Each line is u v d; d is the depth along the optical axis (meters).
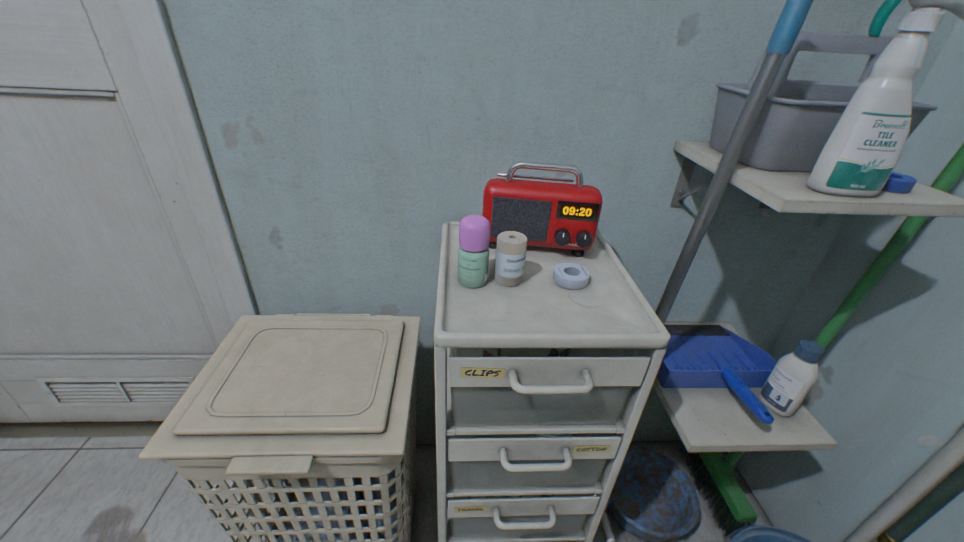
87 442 1.155
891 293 0.774
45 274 0.946
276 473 0.548
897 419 0.760
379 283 0.895
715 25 0.662
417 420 1.145
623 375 0.559
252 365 0.689
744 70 0.700
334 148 0.735
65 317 1.012
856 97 0.485
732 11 0.652
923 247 0.722
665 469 1.097
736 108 0.638
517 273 0.612
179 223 0.882
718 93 0.681
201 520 0.994
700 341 0.927
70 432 1.175
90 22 0.685
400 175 0.768
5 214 0.865
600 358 0.541
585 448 0.643
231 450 0.567
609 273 0.674
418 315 0.947
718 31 0.667
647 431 1.224
